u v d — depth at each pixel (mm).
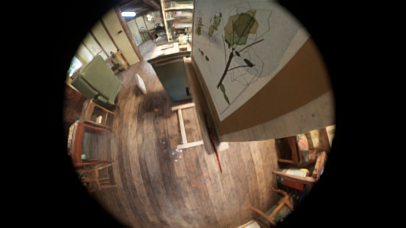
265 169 700
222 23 69
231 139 144
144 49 2370
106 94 689
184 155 820
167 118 1006
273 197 421
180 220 370
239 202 509
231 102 124
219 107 176
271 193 475
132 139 838
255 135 79
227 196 577
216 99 184
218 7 51
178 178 690
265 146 857
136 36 2388
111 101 822
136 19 1656
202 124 224
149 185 595
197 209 488
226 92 133
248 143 889
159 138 886
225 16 55
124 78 1423
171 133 924
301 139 410
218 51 115
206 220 385
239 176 699
